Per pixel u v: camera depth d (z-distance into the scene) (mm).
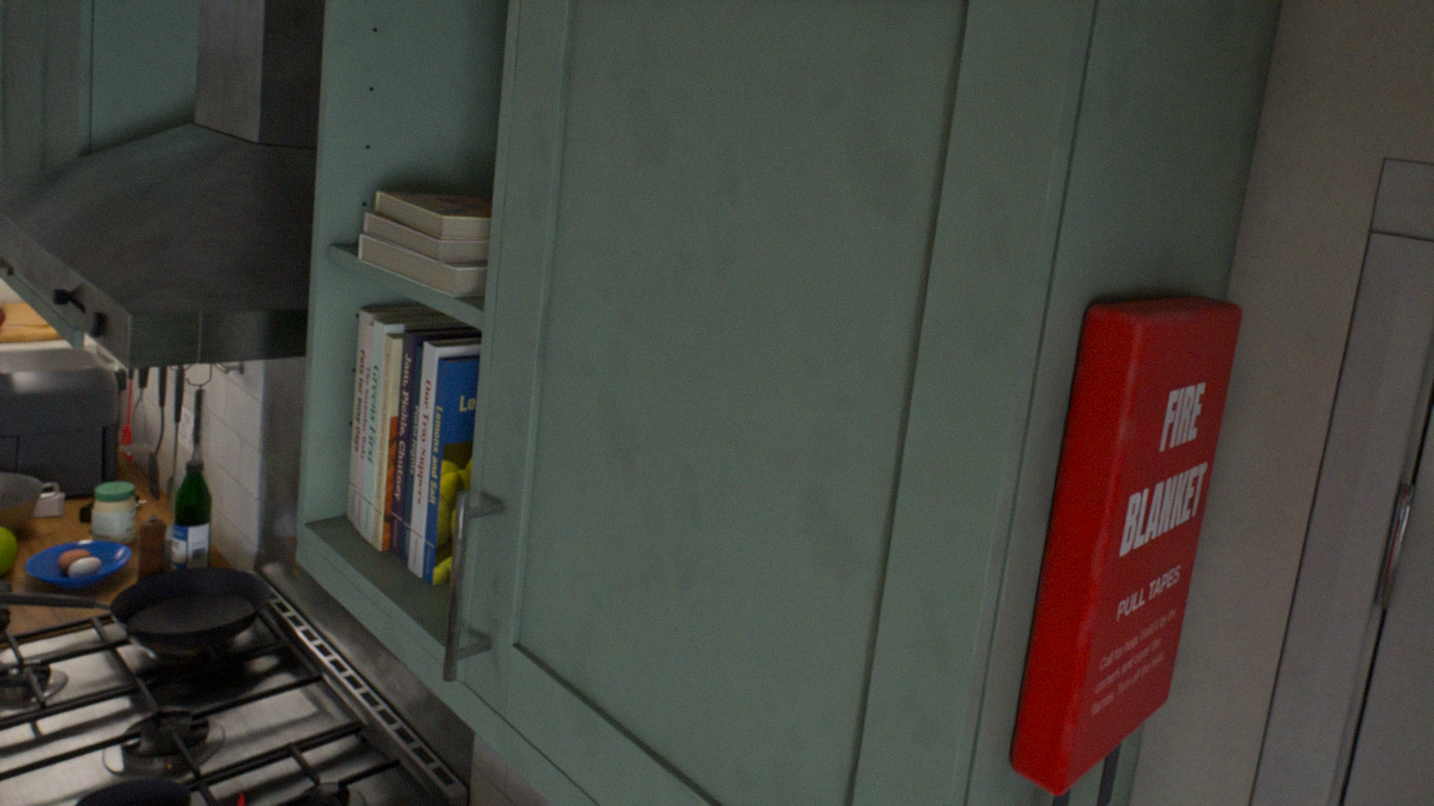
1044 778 614
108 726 1655
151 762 1571
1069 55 529
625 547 800
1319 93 742
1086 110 549
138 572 1987
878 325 626
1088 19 535
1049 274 557
